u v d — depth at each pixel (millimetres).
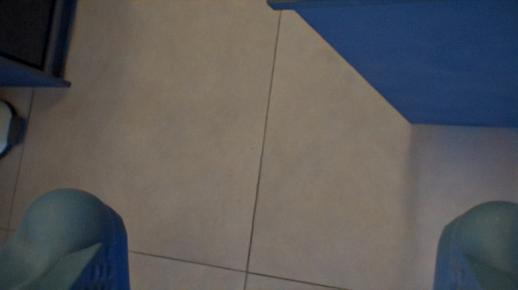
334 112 1477
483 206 109
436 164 1342
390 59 860
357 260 1382
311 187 1467
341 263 1398
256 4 1640
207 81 1667
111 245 112
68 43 1943
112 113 1803
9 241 111
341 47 835
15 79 1887
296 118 1521
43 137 1916
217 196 1584
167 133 1696
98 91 1845
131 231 1690
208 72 1671
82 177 1810
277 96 1557
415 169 1361
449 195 1317
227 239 1546
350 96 1465
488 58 799
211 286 1542
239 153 1577
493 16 655
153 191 1681
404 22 708
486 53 780
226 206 1566
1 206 1944
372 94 1441
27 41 1741
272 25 1604
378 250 1365
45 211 107
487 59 804
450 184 1320
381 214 1377
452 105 1088
